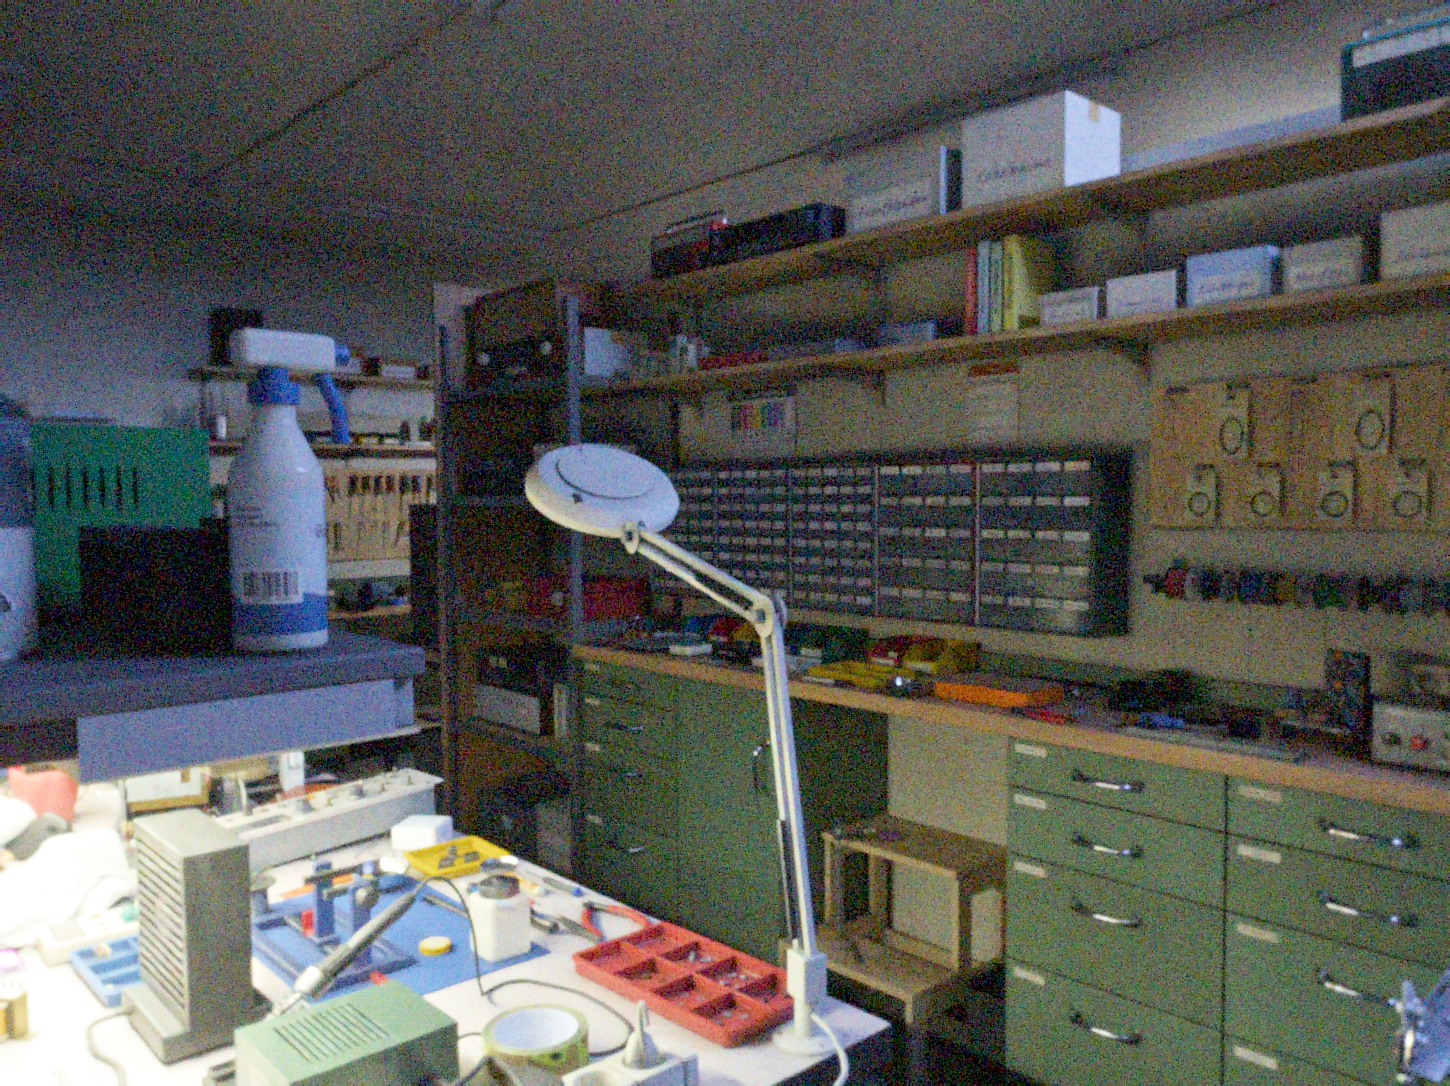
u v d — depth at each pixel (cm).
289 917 143.9
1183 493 240.1
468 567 405.7
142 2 303.9
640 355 340.9
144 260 539.2
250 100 380.0
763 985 124.1
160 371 545.7
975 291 250.7
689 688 302.5
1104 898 213.6
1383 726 183.7
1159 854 205.0
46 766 71.8
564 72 357.0
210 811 189.8
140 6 306.3
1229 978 196.4
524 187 491.0
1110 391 253.9
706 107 390.6
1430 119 183.6
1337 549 219.8
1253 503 227.1
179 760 68.9
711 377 315.2
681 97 380.5
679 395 353.2
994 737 281.0
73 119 397.7
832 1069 110.8
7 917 140.3
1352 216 215.4
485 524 409.8
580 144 431.0
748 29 324.9
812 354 285.9
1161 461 243.4
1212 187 224.2
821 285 317.8
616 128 412.4
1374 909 178.6
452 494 400.1
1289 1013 189.0
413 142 426.9
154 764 68.0
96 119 397.9
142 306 539.3
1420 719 179.6
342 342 606.5
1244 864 193.6
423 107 388.3
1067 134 231.7
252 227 560.4
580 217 545.4
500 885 133.3
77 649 79.7
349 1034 96.1
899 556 282.3
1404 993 116.1
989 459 260.9
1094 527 241.9
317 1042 94.7
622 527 150.3
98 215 525.3
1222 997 197.6
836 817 293.3
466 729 393.4
